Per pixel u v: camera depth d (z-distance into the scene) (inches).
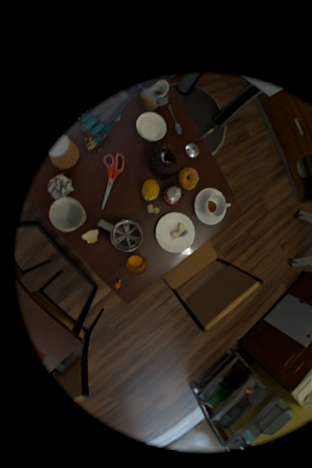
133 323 57.57
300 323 68.45
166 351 65.37
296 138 57.30
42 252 41.97
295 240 85.17
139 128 21.51
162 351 64.60
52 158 16.56
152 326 60.83
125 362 58.85
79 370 26.84
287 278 88.11
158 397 68.19
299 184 72.84
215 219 30.20
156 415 69.81
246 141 62.43
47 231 41.67
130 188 23.93
